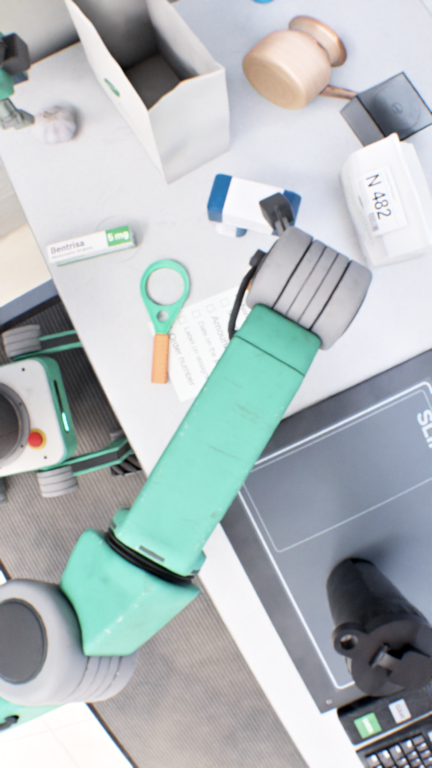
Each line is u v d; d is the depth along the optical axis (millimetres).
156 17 571
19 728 1763
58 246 690
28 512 1693
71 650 382
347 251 737
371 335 745
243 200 585
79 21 511
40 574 1708
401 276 739
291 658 767
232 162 727
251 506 749
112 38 609
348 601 624
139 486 1687
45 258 737
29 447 1273
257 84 683
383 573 757
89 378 1662
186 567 396
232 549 766
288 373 409
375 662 528
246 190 584
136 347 746
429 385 738
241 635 776
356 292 413
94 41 519
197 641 1725
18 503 1691
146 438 755
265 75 651
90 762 1774
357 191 650
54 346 1359
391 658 525
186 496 399
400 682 526
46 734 1764
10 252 1639
